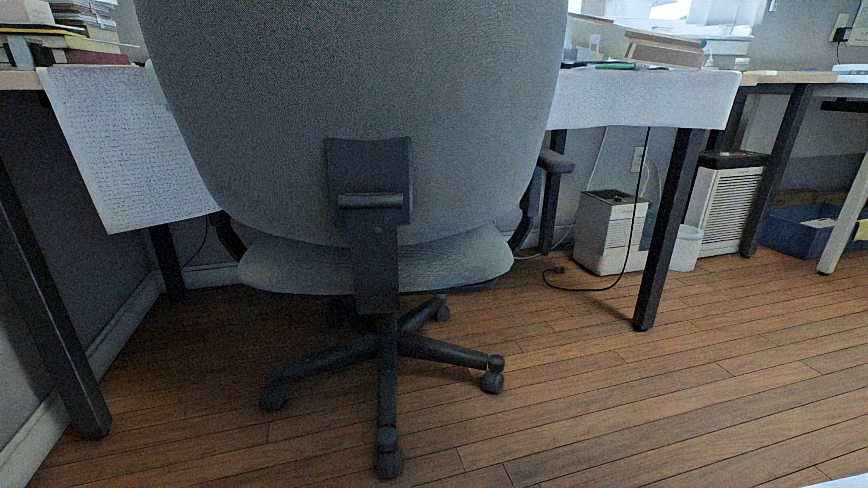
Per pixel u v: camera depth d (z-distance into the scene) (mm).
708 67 1617
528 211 851
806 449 829
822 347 1142
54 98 561
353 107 497
